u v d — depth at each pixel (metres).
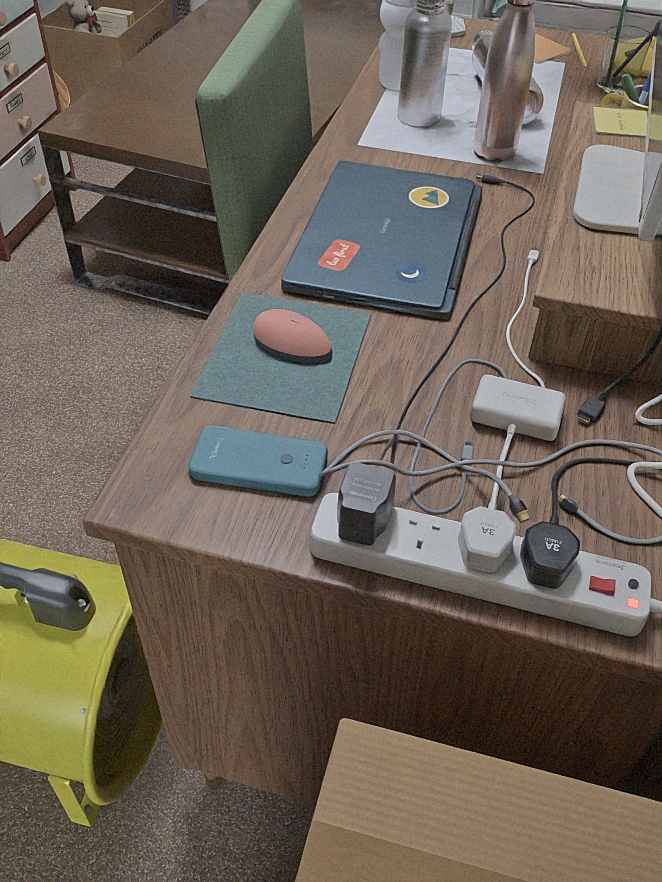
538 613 0.783
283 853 1.340
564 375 1.011
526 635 0.773
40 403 2.005
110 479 0.885
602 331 0.972
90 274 2.337
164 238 2.192
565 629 0.777
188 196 2.331
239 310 1.075
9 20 2.153
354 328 1.056
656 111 0.966
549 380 1.004
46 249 2.425
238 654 0.987
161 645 1.027
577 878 0.634
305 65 1.448
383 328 1.062
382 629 0.861
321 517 0.816
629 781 1.113
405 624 0.842
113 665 1.238
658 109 0.951
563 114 1.463
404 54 1.354
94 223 2.231
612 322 0.960
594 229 1.043
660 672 0.753
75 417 1.976
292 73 1.374
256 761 1.203
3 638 1.158
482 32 1.547
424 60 1.336
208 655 1.011
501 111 1.278
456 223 1.190
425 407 0.968
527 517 0.818
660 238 1.033
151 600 0.954
